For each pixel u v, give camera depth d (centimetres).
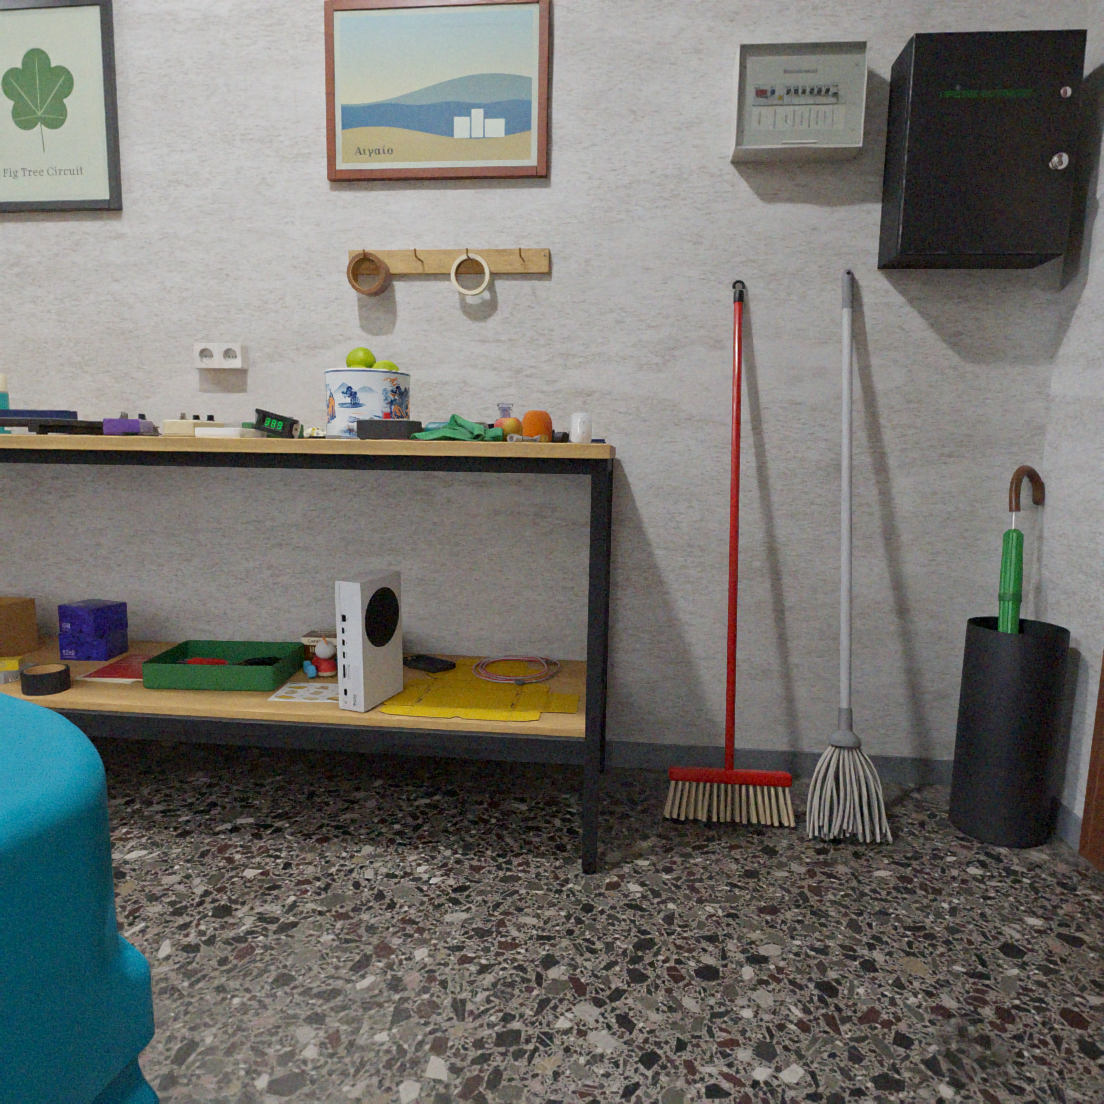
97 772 79.3
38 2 193.9
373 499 205.4
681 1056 107.6
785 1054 108.2
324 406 203.2
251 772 199.7
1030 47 162.1
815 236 185.4
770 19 179.9
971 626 170.7
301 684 176.9
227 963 125.3
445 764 207.3
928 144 166.6
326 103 190.4
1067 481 176.5
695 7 181.1
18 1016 68.8
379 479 204.5
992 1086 103.0
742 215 186.4
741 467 194.7
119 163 199.2
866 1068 105.9
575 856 161.1
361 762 207.5
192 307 203.1
